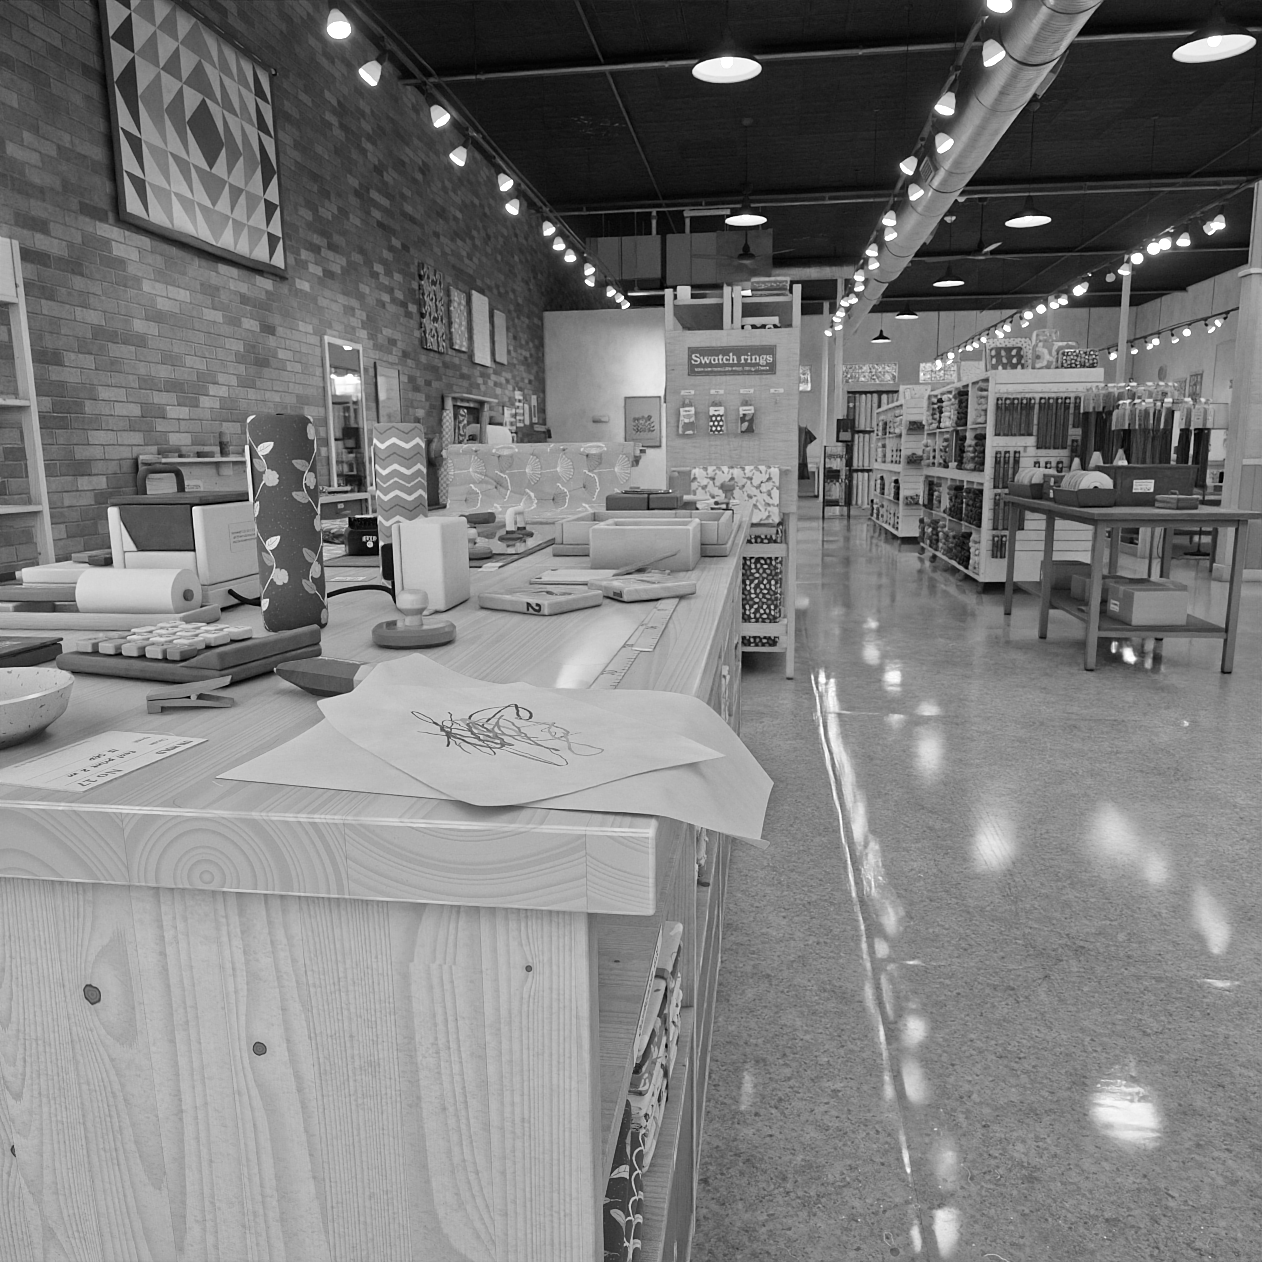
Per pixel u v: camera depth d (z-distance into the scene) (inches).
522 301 470.85
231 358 216.51
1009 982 77.91
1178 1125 60.91
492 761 19.86
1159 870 98.09
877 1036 70.99
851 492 635.29
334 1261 20.22
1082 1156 58.41
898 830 109.60
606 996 26.95
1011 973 79.25
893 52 293.27
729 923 88.49
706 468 173.21
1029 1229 52.95
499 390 433.28
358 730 22.13
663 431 516.15
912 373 881.18
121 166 175.52
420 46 291.64
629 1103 33.96
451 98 335.25
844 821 112.50
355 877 17.16
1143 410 246.38
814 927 87.51
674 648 31.32
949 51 299.35
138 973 19.54
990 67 234.38
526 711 23.70
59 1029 20.09
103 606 36.13
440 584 38.80
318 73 255.01
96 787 18.66
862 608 263.75
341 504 220.74
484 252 407.00
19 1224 21.29
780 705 164.24
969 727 149.79
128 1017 19.78
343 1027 19.08
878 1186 56.35
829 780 126.58
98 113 171.43
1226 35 196.47
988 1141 59.89
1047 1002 74.97
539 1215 19.27
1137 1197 55.05
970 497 298.79
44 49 158.02
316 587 35.16
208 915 19.04
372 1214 19.85
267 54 228.89
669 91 331.53
